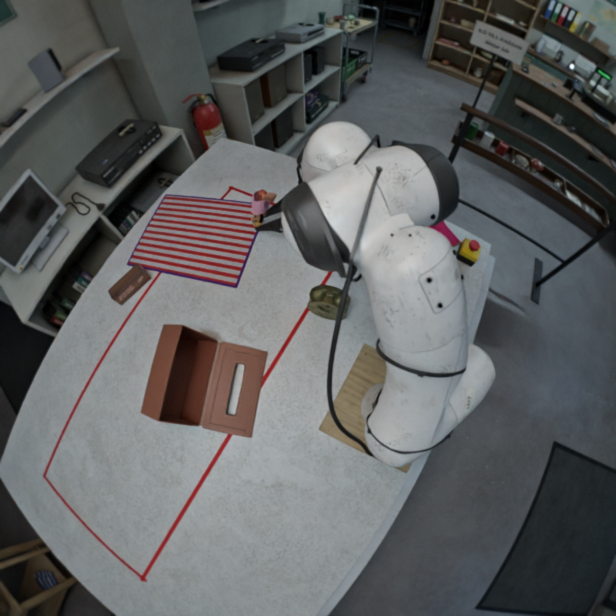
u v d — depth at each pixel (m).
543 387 1.478
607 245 1.930
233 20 1.293
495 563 1.068
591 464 1.228
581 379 1.475
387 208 0.274
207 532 0.612
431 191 0.272
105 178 0.942
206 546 0.594
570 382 1.475
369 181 0.267
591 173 1.772
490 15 1.913
